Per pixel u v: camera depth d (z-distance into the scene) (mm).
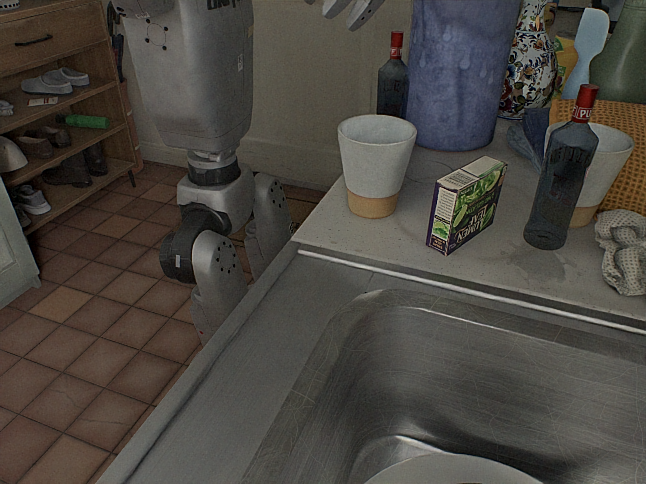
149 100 763
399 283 462
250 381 368
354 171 508
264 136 2392
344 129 526
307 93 2190
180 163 2659
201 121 766
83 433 1348
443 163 655
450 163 655
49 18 1812
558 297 437
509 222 537
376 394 483
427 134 675
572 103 614
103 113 2316
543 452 459
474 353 435
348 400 440
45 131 2143
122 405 1422
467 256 486
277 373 374
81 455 1295
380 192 516
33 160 1968
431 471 466
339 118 2198
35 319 1708
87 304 1772
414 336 450
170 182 2523
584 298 436
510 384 437
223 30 718
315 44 2061
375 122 543
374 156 485
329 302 440
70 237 2117
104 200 2373
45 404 1424
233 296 884
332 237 512
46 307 1758
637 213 494
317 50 2071
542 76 718
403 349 460
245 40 784
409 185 605
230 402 353
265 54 2165
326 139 2277
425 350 453
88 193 2174
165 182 2523
